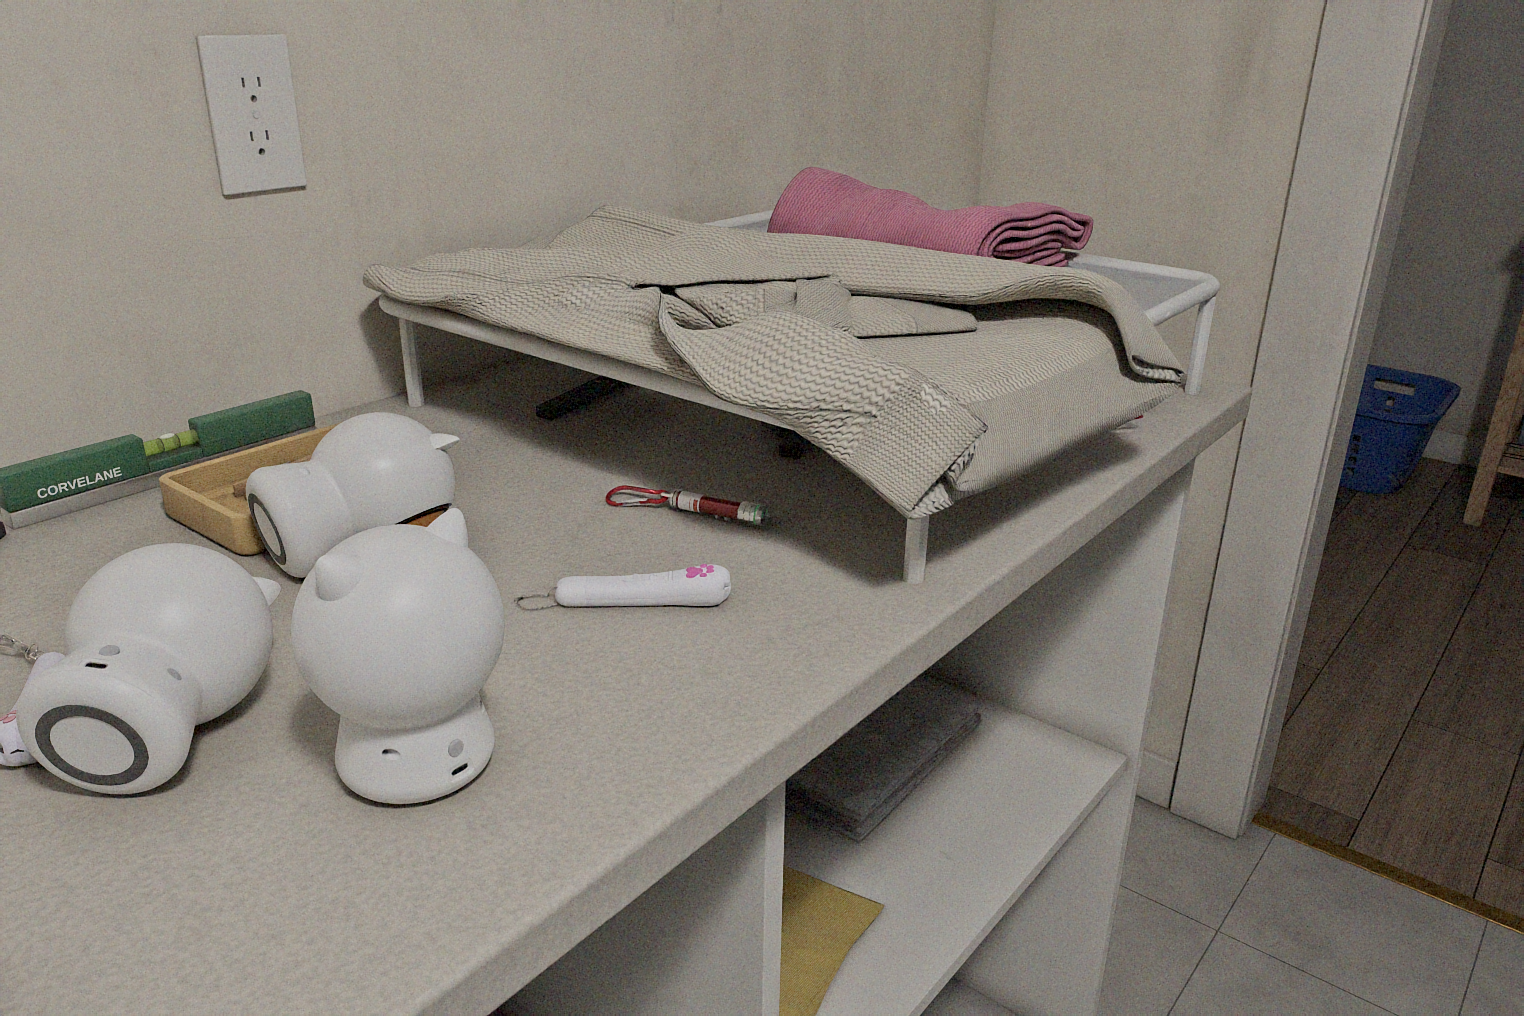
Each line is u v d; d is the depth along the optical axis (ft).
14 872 1.593
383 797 1.705
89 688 1.621
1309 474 5.312
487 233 3.596
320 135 3.083
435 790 1.716
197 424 2.850
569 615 2.270
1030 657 4.436
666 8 3.936
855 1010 3.203
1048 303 2.968
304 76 3.006
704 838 1.806
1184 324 5.518
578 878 1.600
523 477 2.903
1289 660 5.890
